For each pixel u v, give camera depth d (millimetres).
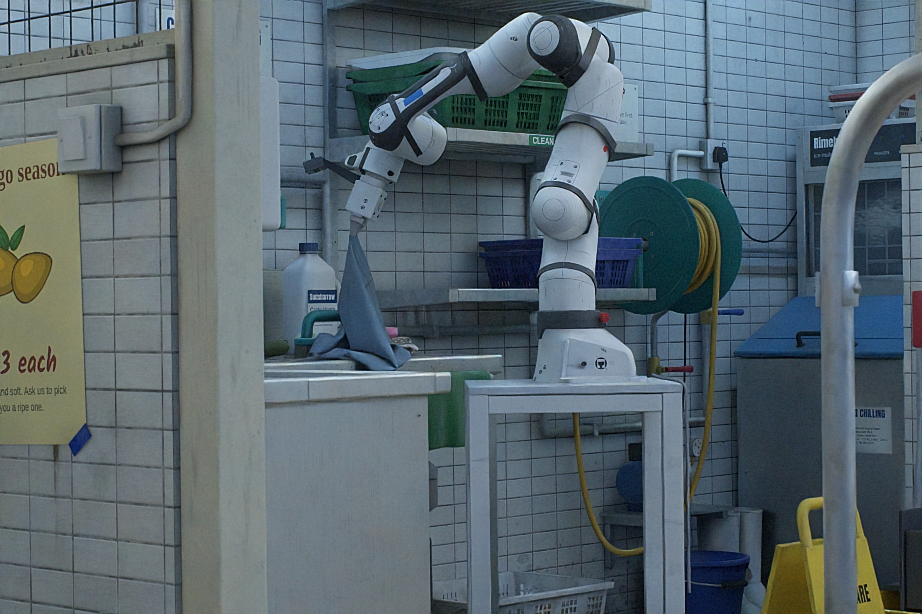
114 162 2765
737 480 6305
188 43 2680
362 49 5198
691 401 6146
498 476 5542
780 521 6118
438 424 4396
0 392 2975
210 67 2666
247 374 2697
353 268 4387
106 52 2797
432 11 5331
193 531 2698
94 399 2825
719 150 6162
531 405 3940
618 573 5897
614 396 3942
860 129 1983
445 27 5413
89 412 2833
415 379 2974
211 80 2664
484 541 3936
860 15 6779
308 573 2851
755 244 6383
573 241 4137
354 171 5175
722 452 6253
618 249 5274
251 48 2707
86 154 2759
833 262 2001
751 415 6186
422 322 5342
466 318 5459
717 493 6233
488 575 3936
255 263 2709
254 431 2705
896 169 6207
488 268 5410
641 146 5324
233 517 2678
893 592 4363
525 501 5618
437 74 4222
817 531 6030
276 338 4957
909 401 4597
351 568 2909
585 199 4037
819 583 3800
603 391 3940
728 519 6001
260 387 2713
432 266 5370
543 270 4109
